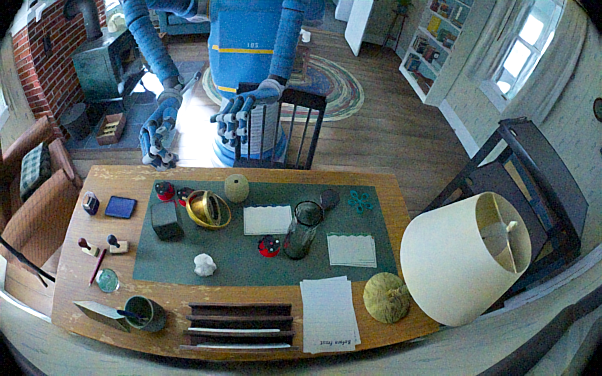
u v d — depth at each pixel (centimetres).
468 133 247.7
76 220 61.6
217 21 100.1
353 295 66.4
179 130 193.0
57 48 116.6
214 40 107.1
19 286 83.6
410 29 342.9
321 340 57.5
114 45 148.3
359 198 86.9
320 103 101.7
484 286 29.2
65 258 53.4
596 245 85.6
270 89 78.7
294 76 269.5
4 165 74.7
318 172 90.9
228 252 67.7
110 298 52.0
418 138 243.0
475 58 206.5
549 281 106.5
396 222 83.7
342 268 70.7
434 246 36.3
